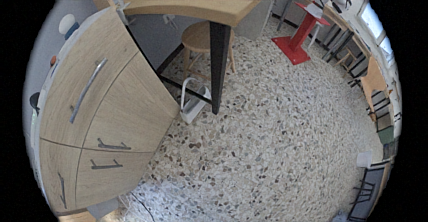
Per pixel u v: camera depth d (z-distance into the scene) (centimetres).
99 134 25.3
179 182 71.4
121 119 33.7
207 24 57.7
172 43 91.9
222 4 15.6
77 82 13.7
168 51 93.5
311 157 73.5
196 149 79.2
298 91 93.4
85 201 16.4
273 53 107.9
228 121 85.3
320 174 67.0
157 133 64.3
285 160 74.7
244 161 76.1
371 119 76.2
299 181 67.8
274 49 110.1
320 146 75.9
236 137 81.6
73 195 10.9
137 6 18.6
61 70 8.1
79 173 16.7
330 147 74.4
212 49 28.9
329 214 45.1
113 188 36.6
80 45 10.5
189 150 79.0
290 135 80.8
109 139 30.4
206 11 15.9
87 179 20.3
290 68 101.9
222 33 22.5
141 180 70.4
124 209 58.8
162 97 53.5
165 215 61.4
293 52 109.0
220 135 82.2
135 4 19.8
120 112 32.2
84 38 10.6
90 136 21.7
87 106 18.8
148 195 66.6
